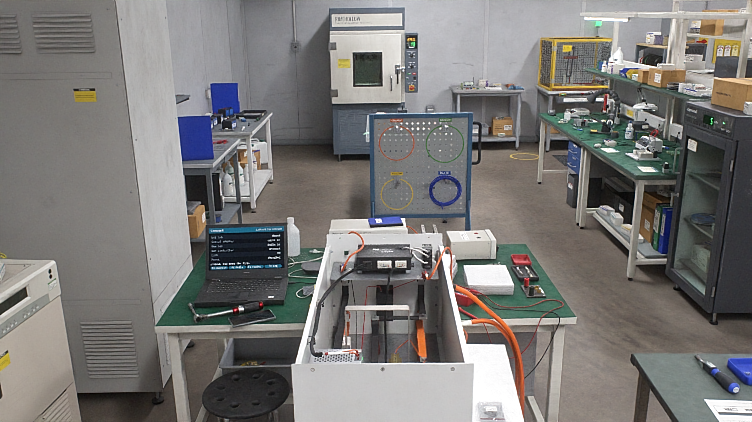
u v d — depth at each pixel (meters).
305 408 1.366
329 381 1.346
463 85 8.844
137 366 3.099
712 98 3.992
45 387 2.392
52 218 2.887
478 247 2.892
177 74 5.954
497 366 2.038
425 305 2.174
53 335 2.435
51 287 2.414
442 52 8.986
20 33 2.659
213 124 6.221
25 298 2.275
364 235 2.106
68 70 2.702
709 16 4.054
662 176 4.322
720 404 1.793
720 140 3.691
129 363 3.094
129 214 2.883
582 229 5.629
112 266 2.953
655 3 8.811
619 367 3.468
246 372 2.596
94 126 2.770
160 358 3.116
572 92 8.375
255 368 2.901
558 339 2.437
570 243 5.299
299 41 8.936
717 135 3.729
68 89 2.725
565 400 3.184
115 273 2.963
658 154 4.919
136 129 2.846
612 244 5.264
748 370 1.951
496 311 2.430
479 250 2.896
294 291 2.628
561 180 7.232
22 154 2.803
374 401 1.359
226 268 2.703
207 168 4.750
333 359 1.525
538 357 3.579
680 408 1.779
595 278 4.609
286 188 7.059
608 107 6.700
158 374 3.113
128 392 3.301
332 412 1.368
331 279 1.990
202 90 6.802
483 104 9.190
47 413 2.402
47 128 2.771
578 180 6.140
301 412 1.369
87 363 3.093
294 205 6.438
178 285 3.408
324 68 9.042
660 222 4.569
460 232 2.995
